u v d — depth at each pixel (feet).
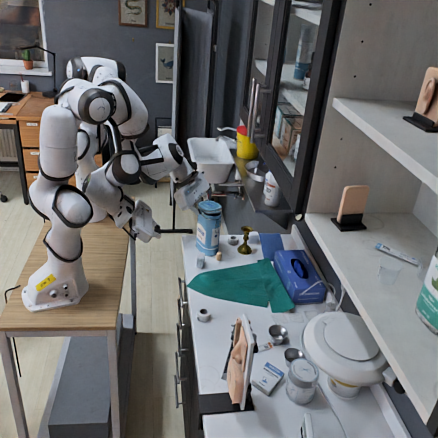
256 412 3.901
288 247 6.241
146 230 4.990
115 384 5.149
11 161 14.026
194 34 10.345
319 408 3.997
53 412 6.094
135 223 4.953
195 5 12.763
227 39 11.959
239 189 9.841
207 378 4.167
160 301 9.478
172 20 12.814
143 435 6.822
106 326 4.728
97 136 5.972
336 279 5.105
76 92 4.205
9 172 13.994
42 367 7.731
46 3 12.127
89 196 4.840
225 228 12.078
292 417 3.891
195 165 5.835
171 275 10.280
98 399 6.335
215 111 14.033
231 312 4.979
